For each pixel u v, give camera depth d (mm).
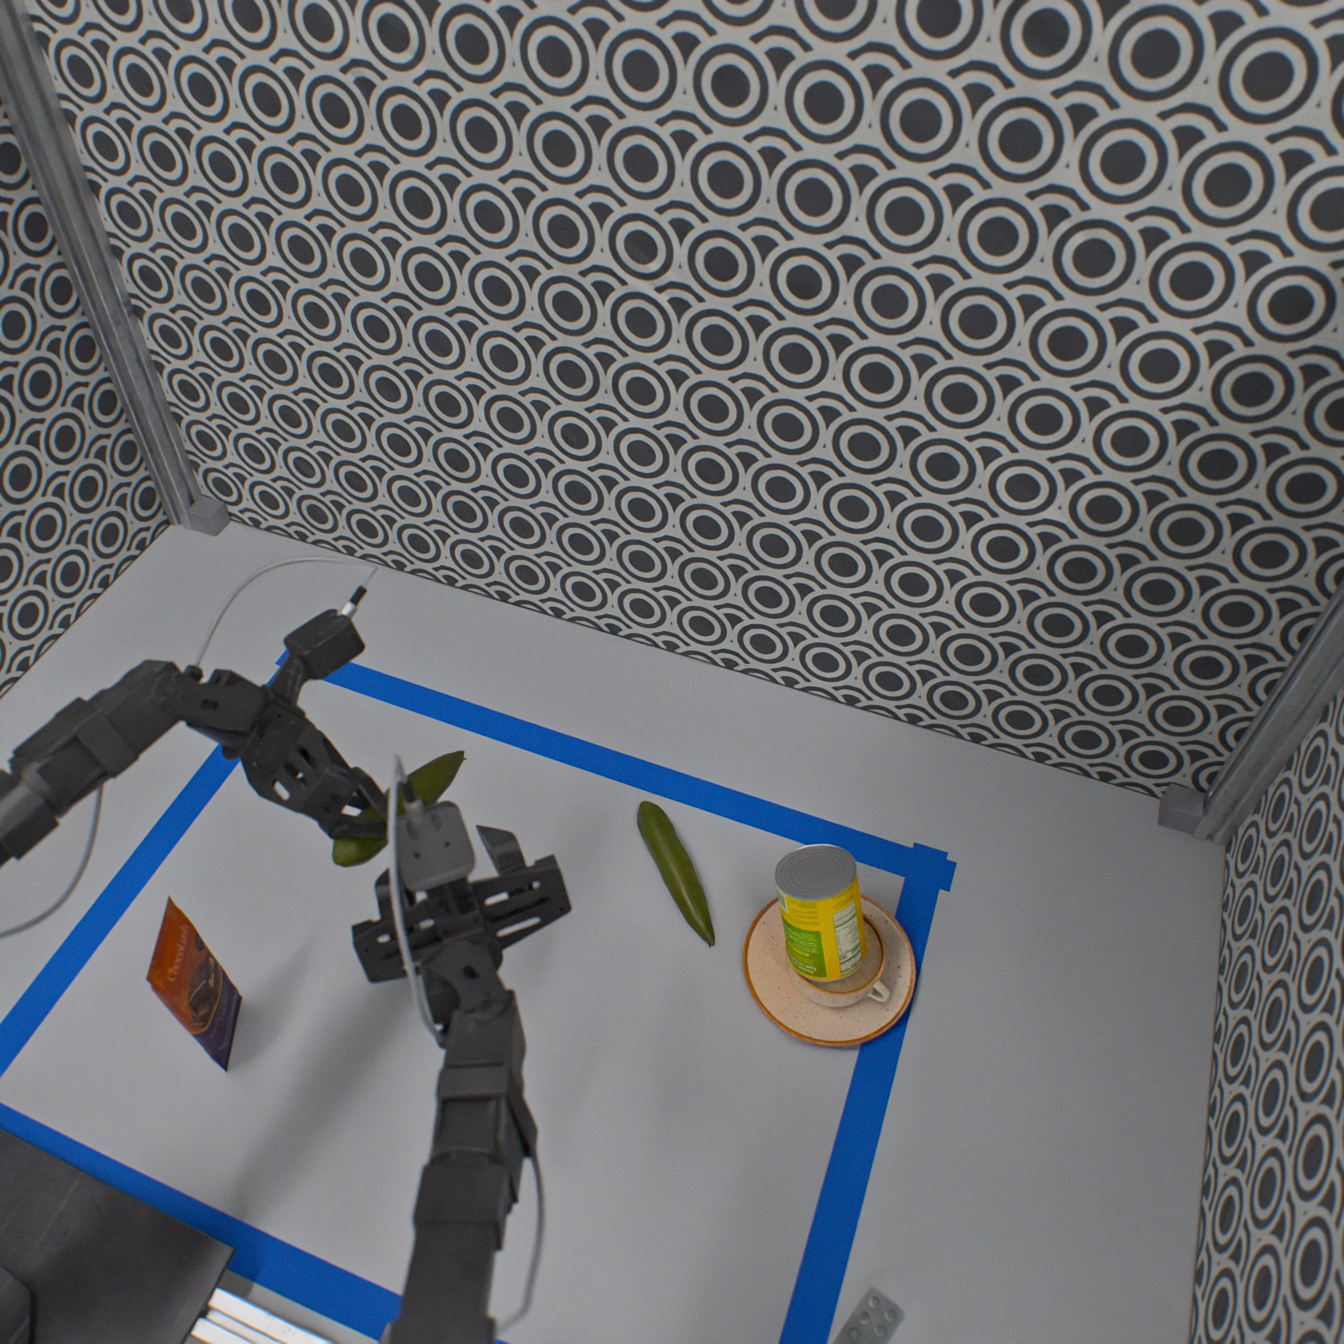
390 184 1017
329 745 862
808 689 1323
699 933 1099
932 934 1122
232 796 1205
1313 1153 769
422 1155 962
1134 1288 903
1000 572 1092
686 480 1155
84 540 1346
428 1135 974
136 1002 1044
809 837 1195
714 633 1311
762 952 1094
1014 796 1237
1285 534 944
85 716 687
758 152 873
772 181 886
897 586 1155
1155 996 1081
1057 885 1163
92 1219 870
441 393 1189
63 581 1331
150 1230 867
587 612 1368
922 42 769
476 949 694
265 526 1482
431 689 1314
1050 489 1002
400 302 1117
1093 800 1236
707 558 1226
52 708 1277
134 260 1207
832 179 867
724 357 1028
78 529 1331
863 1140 983
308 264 1123
